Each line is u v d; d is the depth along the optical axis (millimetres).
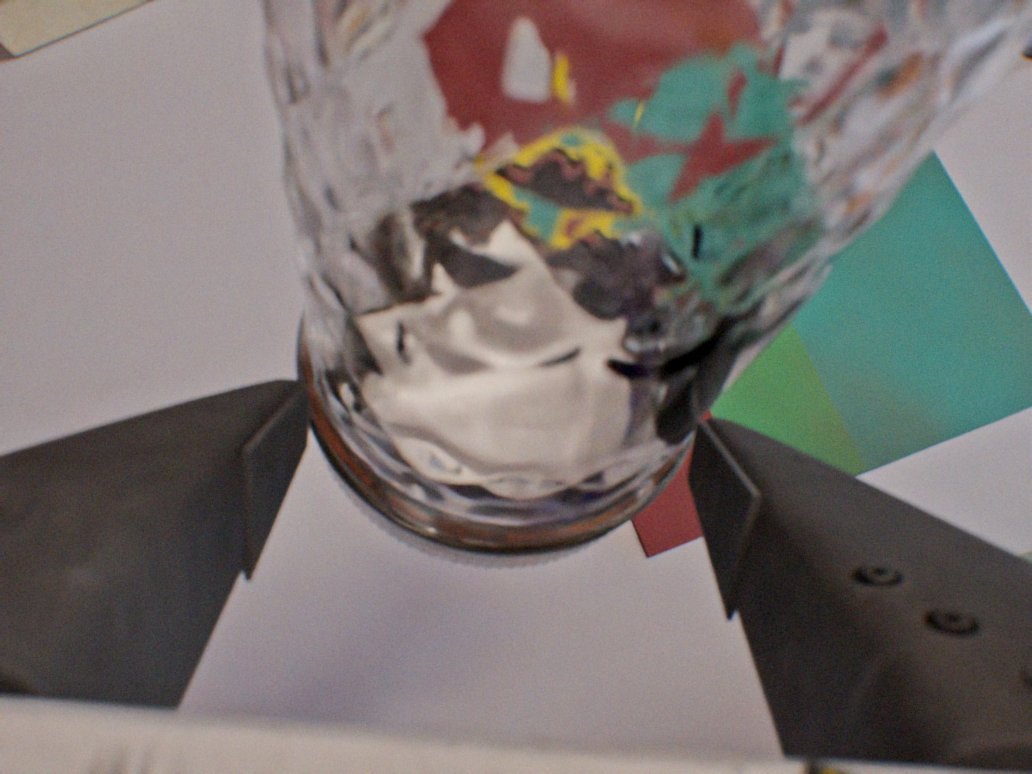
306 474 345
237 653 321
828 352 386
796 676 94
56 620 69
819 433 372
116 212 373
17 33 381
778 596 101
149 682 83
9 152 377
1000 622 80
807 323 389
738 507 117
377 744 54
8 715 53
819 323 390
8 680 63
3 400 342
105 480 92
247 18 413
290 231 379
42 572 73
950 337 395
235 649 321
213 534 100
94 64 396
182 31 407
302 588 331
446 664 328
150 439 106
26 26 381
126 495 89
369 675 324
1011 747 66
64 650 68
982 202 425
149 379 351
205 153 387
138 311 360
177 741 52
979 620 80
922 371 388
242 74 402
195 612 96
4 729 52
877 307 396
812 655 90
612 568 347
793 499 109
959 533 102
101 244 367
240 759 51
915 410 381
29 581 72
